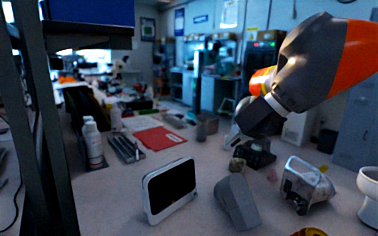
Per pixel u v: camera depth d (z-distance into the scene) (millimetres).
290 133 3031
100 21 730
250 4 3701
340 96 2747
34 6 605
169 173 617
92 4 703
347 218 643
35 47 631
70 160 945
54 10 652
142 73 6725
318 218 641
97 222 607
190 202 697
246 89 3353
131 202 691
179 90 5667
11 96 630
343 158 2427
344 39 332
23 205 667
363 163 2271
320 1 2777
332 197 694
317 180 610
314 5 2844
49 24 630
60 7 658
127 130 1320
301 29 370
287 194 678
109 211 650
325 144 2765
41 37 633
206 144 1143
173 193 636
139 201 696
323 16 357
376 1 2317
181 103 5273
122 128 1353
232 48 4176
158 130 1320
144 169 886
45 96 680
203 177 839
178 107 4975
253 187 783
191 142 1165
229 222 618
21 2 587
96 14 717
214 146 1121
